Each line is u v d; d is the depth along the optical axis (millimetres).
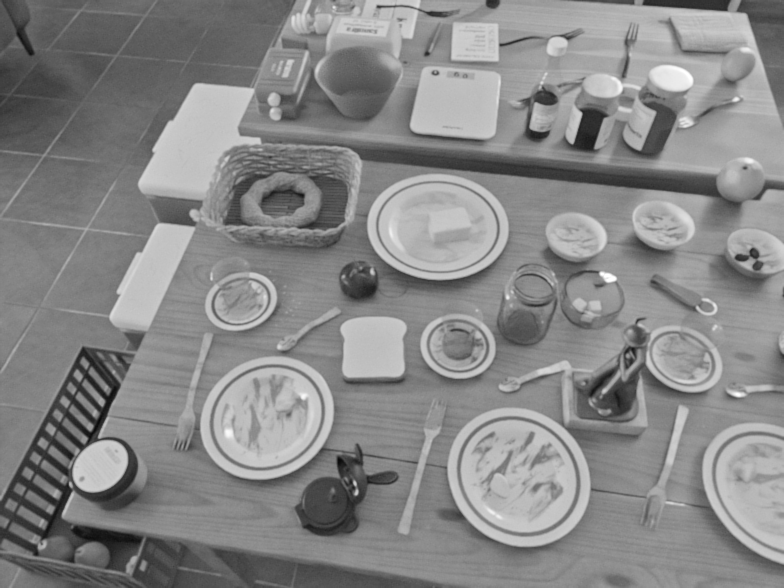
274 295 1014
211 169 1754
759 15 2848
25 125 2451
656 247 1059
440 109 1258
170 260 1662
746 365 945
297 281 1050
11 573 1472
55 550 1425
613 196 1160
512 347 969
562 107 1285
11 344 1850
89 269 2016
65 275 2003
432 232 1070
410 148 1231
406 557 788
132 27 2859
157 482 849
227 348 974
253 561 1482
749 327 985
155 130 2424
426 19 1488
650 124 1136
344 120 1269
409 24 1475
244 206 1110
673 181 1232
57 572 1386
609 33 1444
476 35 1435
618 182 1257
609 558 784
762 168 1097
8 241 2092
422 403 914
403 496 833
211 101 1937
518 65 1374
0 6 2449
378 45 1323
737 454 850
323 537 803
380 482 773
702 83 1328
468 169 1294
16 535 1401
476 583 769
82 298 1947
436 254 1075
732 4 2792
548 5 1519
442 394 922
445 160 1284
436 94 1287
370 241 1101
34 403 1734
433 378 938
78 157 2337
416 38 1441
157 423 903
